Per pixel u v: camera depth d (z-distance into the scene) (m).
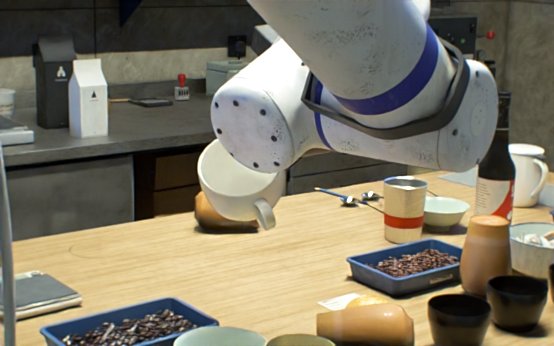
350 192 2.073
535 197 1.976
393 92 0.747
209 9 3.683
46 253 1.615
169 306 1.332
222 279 1.512
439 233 1.789
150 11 3.532
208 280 1.505
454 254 1.597
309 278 1.527
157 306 1.323
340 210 1.928
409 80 0.745
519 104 4.750
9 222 0.578
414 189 1.685
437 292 1.479
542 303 1.313
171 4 3.579
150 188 3.095
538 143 4.684
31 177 2.673
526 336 1.318
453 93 0.773
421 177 2.227
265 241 1.712
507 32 4.754
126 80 3.531
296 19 0.664
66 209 2.759
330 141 0.877
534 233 1.643
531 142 4.718
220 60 3.763
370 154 0.863
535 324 1.328
